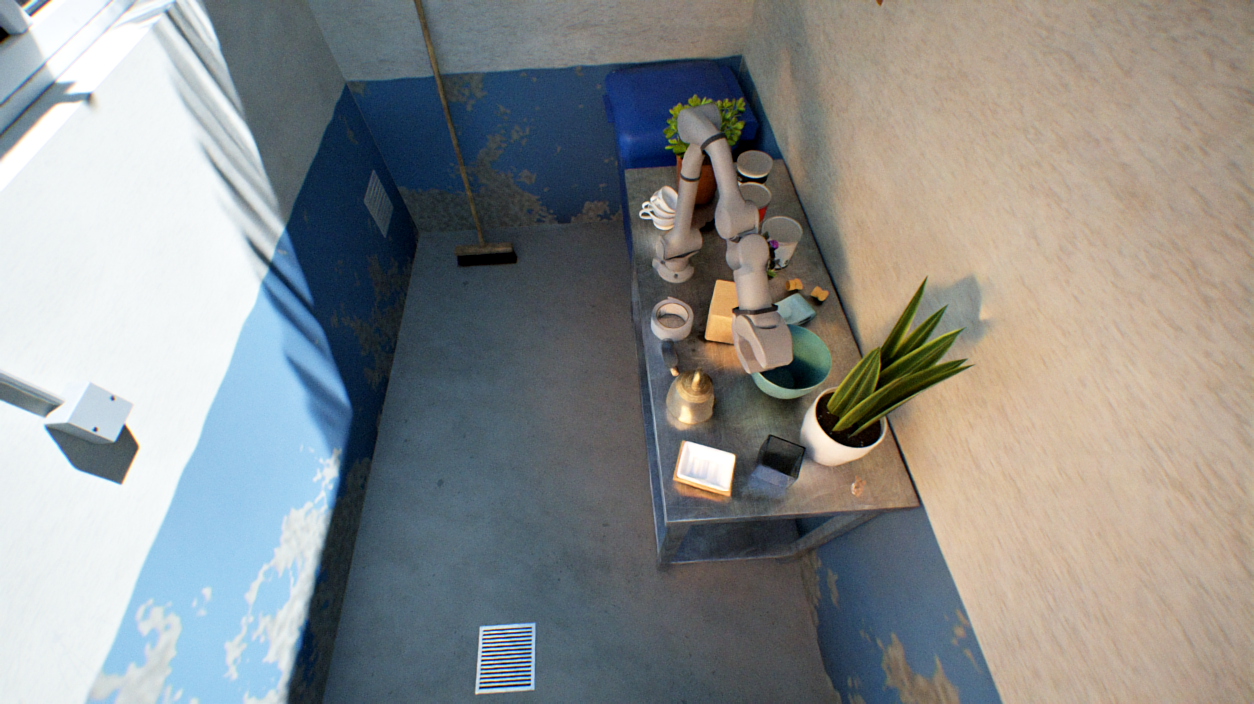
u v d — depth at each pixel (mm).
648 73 1893
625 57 1990
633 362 2238
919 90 955
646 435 1830
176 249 1149
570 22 1869
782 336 932
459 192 2517
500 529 1861
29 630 816
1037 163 712
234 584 1258
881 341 1140
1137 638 616
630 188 1579
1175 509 565
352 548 1831
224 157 1318
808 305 1255
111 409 932
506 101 2119
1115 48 598
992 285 808
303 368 1604
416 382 2222
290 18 1657
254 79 1458
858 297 1229
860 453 962
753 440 1105
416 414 2135
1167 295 560
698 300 1325
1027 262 739
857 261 1223
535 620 1693
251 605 1311
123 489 988
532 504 1907
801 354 1160
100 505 942
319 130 1791
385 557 1822
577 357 2263
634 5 1831
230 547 1252
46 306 872
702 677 1588
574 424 2083
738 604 1697
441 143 2274
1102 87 616
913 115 977
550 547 1820
